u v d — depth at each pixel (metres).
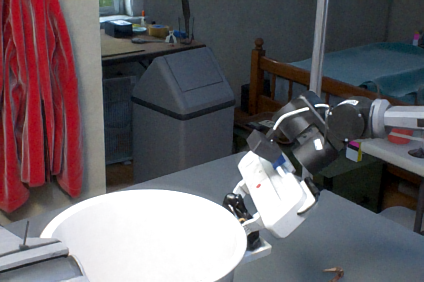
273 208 0.960
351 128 0.945
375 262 1.354
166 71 2.975
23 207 1.999
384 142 2.418
